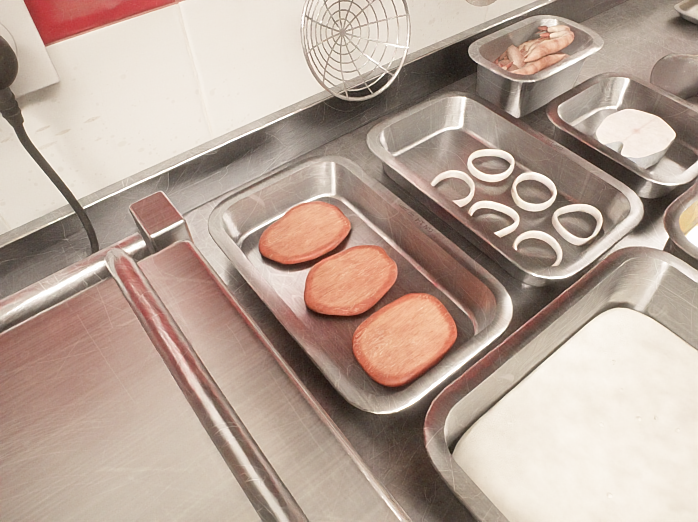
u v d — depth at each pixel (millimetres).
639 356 409
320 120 570
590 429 366
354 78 580
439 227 514
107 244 492
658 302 421
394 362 406
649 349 412
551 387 392
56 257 465
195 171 506
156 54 429
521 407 378
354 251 480
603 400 387
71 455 217
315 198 540
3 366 244
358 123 612
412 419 389
